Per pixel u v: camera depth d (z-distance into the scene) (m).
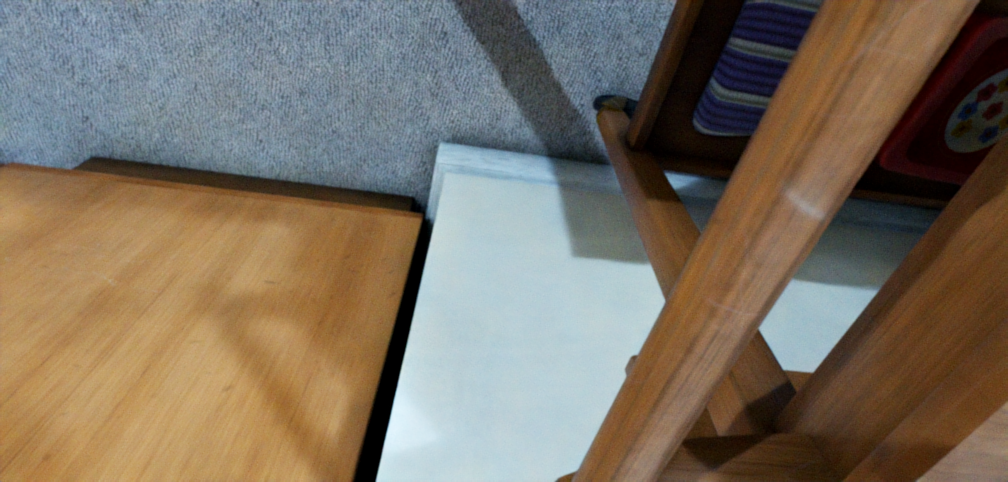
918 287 0.209
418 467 0.375
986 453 0.158
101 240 0.644
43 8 0.726
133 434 0.441
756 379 0.305
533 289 0.572
